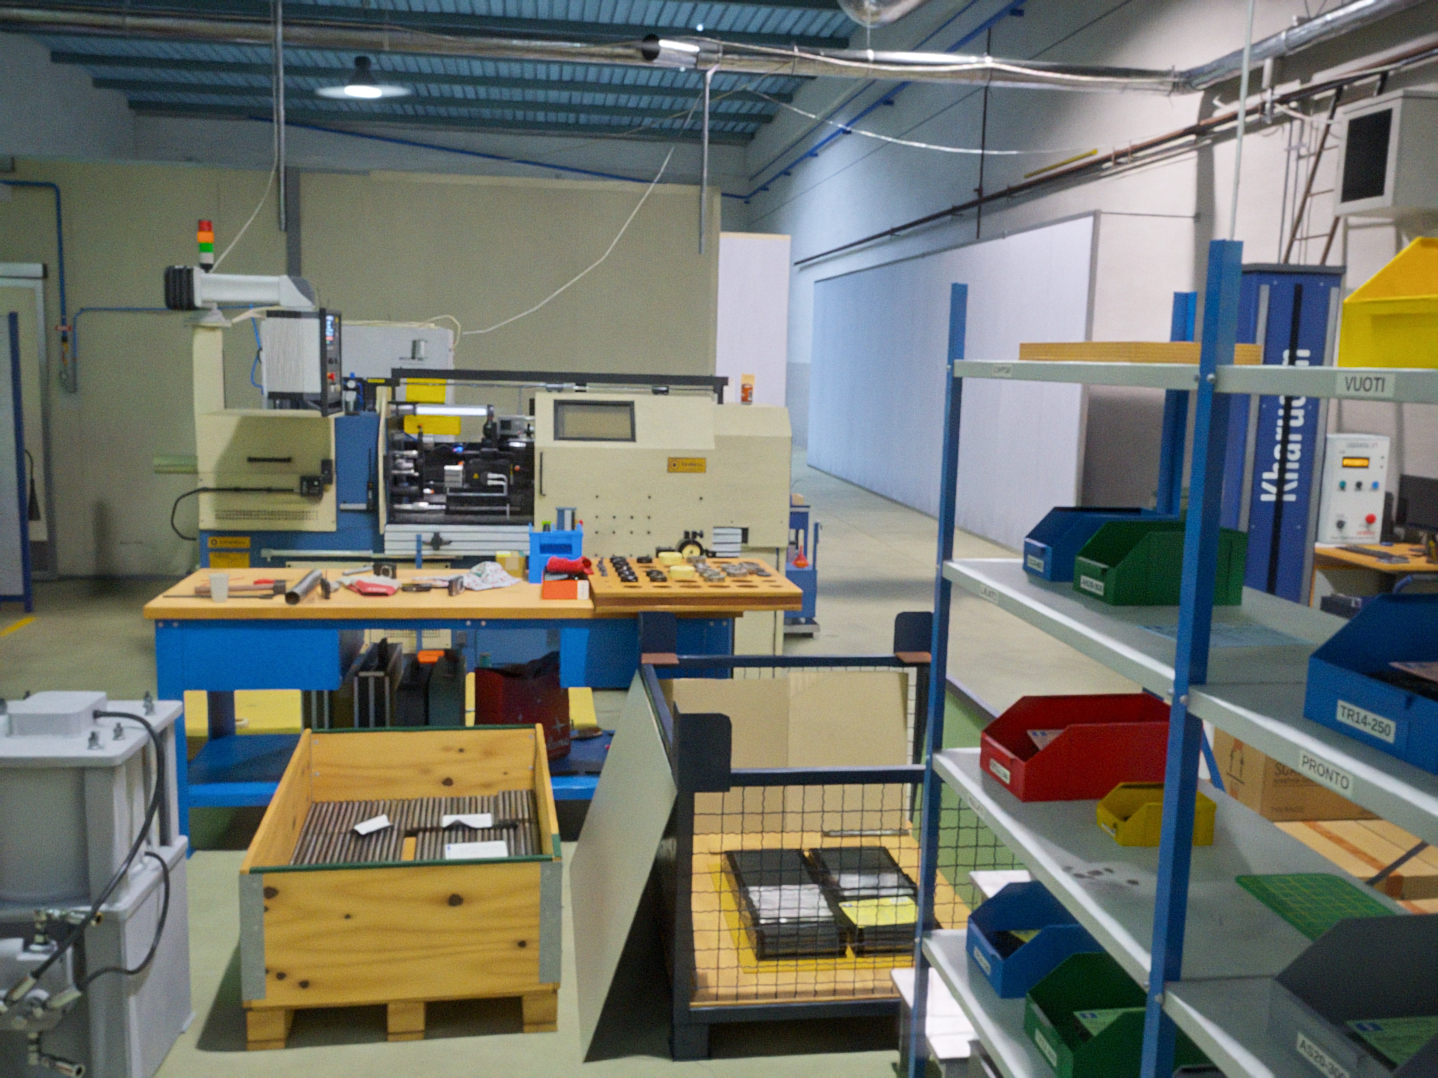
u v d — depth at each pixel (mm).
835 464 19038
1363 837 3646
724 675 4505
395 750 4290
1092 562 2185
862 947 3420
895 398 15901
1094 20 12260
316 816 4123
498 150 30960
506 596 4537
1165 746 2374
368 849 3876
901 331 15661
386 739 4279
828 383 19527
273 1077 3068
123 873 2831
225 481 6196
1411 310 1288
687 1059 3185
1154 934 1676
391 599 4425
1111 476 11836
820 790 4348
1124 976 2324
